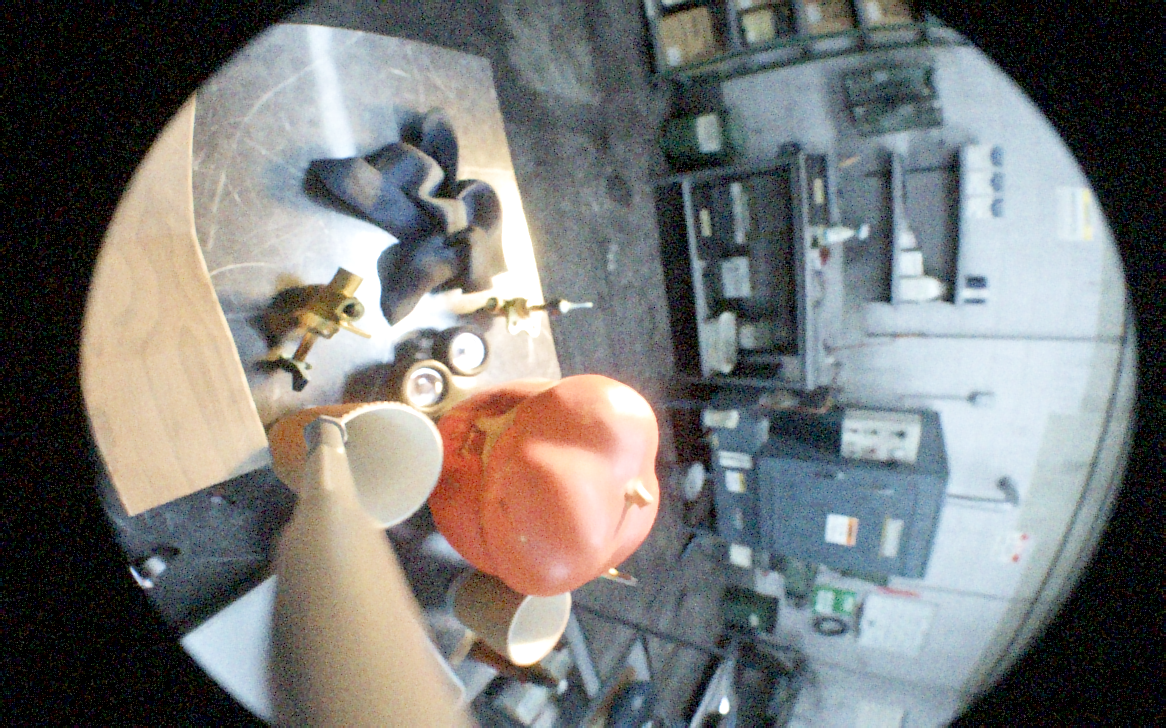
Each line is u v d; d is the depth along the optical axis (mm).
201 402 227
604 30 2161
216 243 292
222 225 294
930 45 2091
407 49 400
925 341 2866
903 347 2950
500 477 350
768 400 2896
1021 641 3269
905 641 3897
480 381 521
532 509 343
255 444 253
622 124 2370
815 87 2542
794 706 4145
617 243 2401
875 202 2672
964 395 2867
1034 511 2889
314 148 343
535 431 374
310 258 353
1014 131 2111
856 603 4019
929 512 2359
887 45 2211
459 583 492
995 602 3297
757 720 4079
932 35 1969
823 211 2233
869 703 3988
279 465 303
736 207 2838
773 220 3027
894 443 2419
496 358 540
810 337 2541
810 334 2534
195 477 224
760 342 3070
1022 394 2671
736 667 4741
